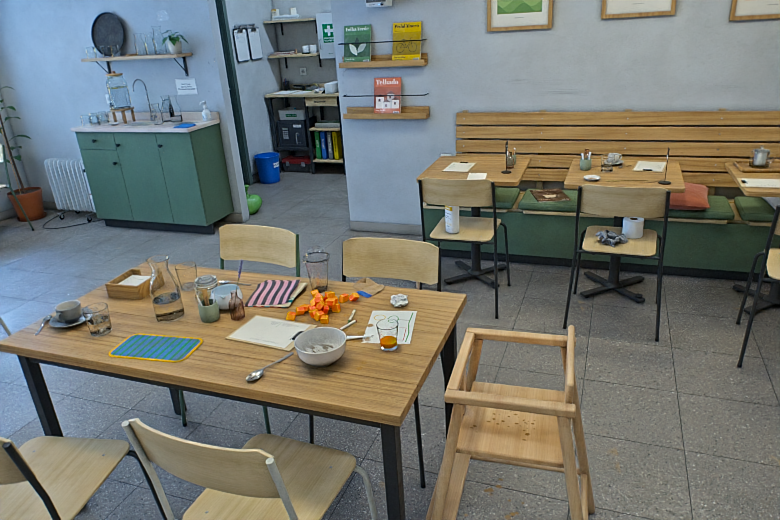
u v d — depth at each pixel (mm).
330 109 6913
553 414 1480
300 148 6782
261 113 6648
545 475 2254
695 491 2136
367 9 4237
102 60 4964
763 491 2117
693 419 2498
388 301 2043
